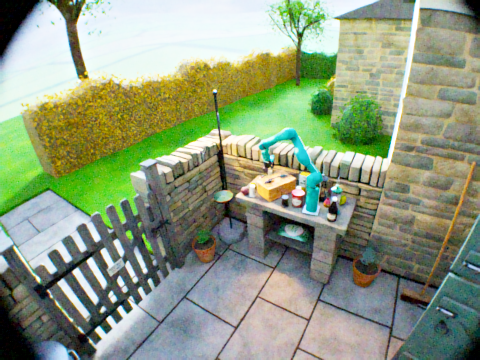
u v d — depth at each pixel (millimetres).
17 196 3845
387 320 1900
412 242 2048
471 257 995
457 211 1631
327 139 5231
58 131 4162
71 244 1474
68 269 1476
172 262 2389
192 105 7085
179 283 2358
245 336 1887
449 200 1722
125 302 1960
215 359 1742
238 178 2820
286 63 11843
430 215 1861
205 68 7103
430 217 1870
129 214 1832
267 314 2044
